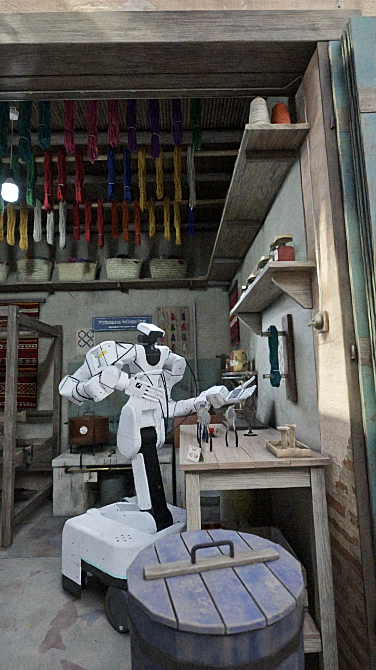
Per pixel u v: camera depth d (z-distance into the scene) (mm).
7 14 1318
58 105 2049
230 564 862
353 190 1238
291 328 1707
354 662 1179
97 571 1664
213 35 1322
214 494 3307
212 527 2112
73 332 3693
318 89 1337
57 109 2079
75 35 1312
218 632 658
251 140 1466
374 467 1120
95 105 1740
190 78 1477
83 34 1313
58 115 2126
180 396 3622
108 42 1312
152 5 1349
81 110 2093
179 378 2086
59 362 3522
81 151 2283
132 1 1349
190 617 685
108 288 3747
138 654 753
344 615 1246
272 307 2059
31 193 2239
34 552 2312
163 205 3153
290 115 1645
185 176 2717
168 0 1356
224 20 1331
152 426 1928
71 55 1355
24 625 1617
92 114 1741
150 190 3006
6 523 2415
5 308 2611
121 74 1454
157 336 1913
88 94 1543
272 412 2125
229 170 2750
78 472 2972
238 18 1333
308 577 1577
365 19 1223
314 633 1238
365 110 1176
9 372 2545
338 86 1290
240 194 1899
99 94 1545
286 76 1481
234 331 3419
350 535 1178
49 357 3655
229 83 1509
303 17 1338
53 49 1328
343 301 1204
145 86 1511
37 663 1394
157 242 3832
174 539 1022
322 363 1370
